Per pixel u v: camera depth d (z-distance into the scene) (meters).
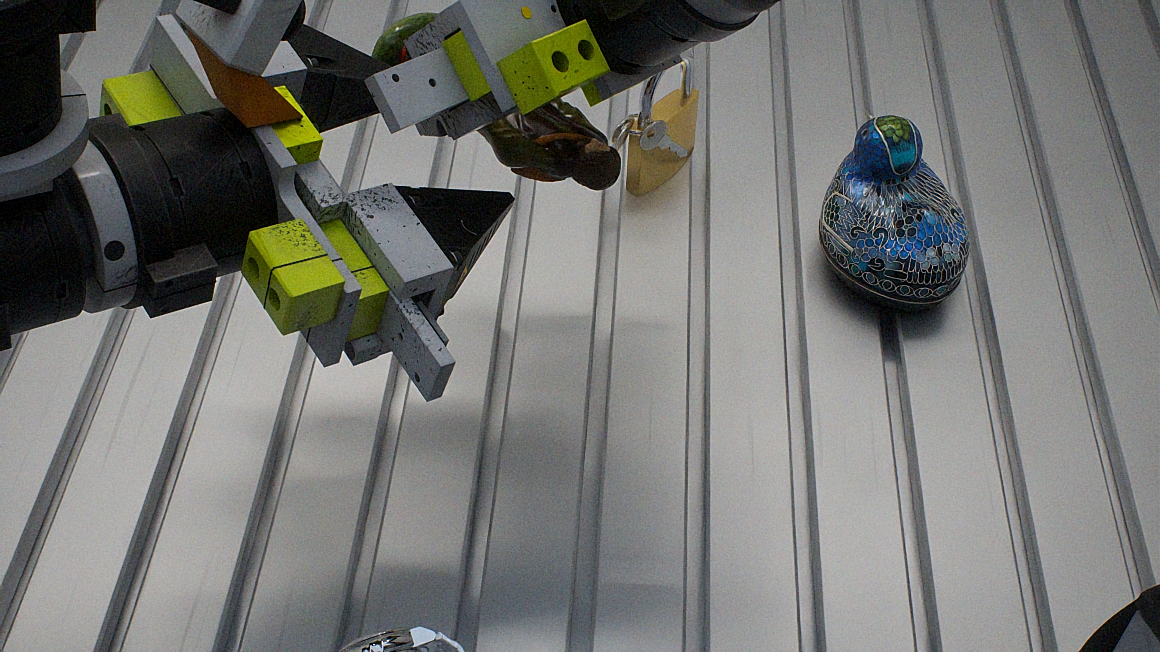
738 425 0.624
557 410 0.628
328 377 0.639
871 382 0.643
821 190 0.734
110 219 0.438
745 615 0.557
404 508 0.590
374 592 0.561
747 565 0.574
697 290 0.699
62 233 0.430
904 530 0.601
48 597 0.557
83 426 0.632
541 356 0.650
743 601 0.562
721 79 0.798
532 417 0.625
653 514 0.590
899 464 0.626
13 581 0.569
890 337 0.679
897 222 0.648
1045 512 0.595
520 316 0.668
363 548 0.590
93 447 0.609
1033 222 0.720
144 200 0.443
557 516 0.589
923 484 0.604
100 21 0.826
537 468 0.606
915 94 0.792
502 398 0.648
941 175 0.744
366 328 0.482
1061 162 0.753
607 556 0.575
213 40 0.443
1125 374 0.649
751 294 0.681
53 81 0.398
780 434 0.621
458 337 0.658
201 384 0.651
